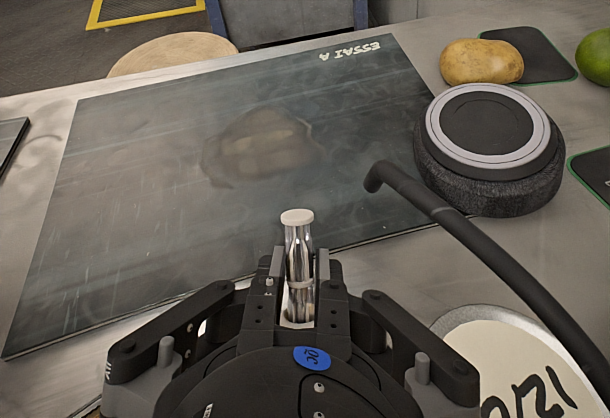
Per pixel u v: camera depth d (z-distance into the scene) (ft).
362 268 1.536
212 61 2.468
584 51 1.997
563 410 0.924
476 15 2.572
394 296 1.464
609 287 1.457
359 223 1.622
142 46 4.294
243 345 0.565
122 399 0.578
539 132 1.561
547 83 2.114
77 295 1.545
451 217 0.339
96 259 1.628
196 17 8.537
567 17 2.481
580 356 0.312
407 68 2.232
